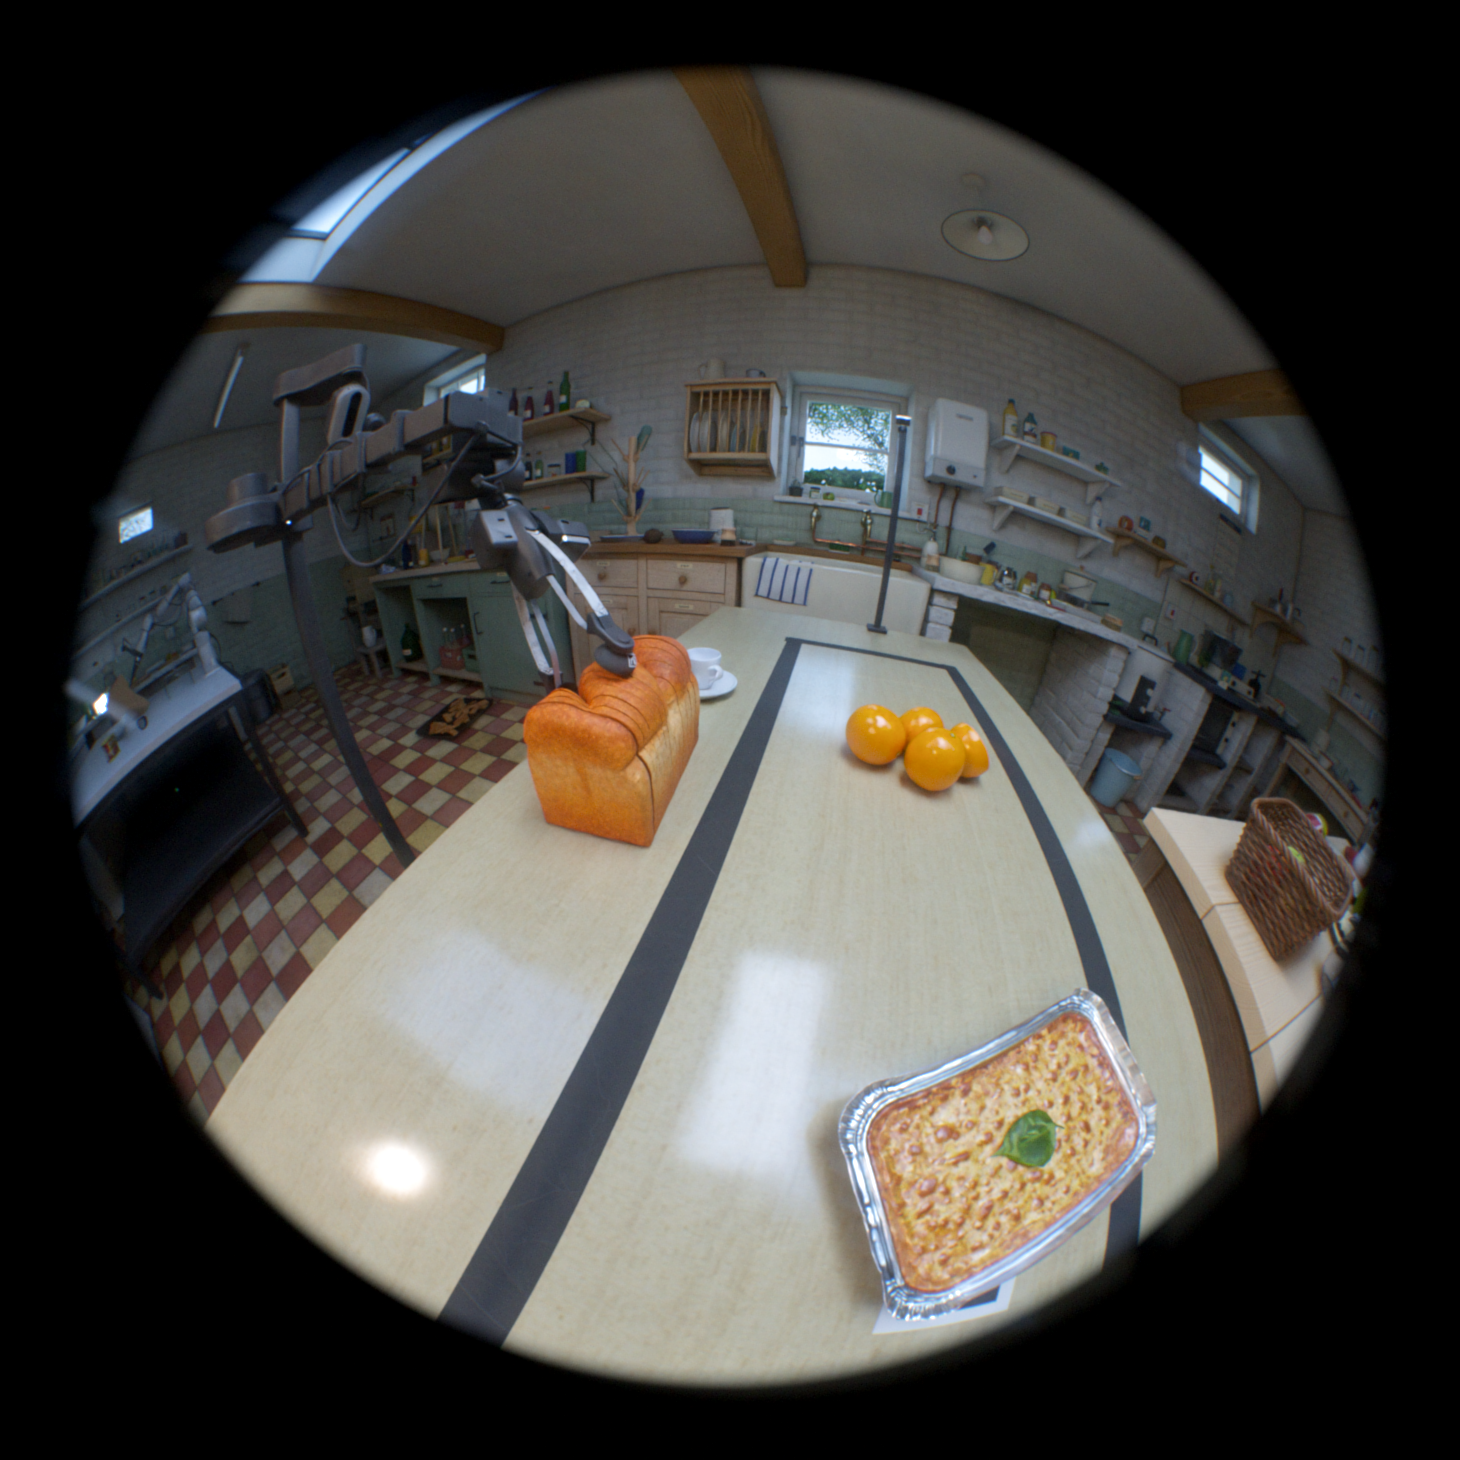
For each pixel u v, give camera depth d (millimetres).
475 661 2161
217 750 954
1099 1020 137
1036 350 904
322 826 1050
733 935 272
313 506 254
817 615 1462
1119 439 954
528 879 298
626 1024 202
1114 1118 70
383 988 174
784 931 276
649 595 1618
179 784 626
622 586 1628
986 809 404
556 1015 199
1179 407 609
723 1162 125
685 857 339
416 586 1907
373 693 2164
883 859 342
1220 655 947
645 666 397
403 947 210
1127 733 1477
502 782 409
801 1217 91
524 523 319
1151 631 1313
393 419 197
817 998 225
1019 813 395
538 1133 125
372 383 1400
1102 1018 136
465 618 2456
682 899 299
